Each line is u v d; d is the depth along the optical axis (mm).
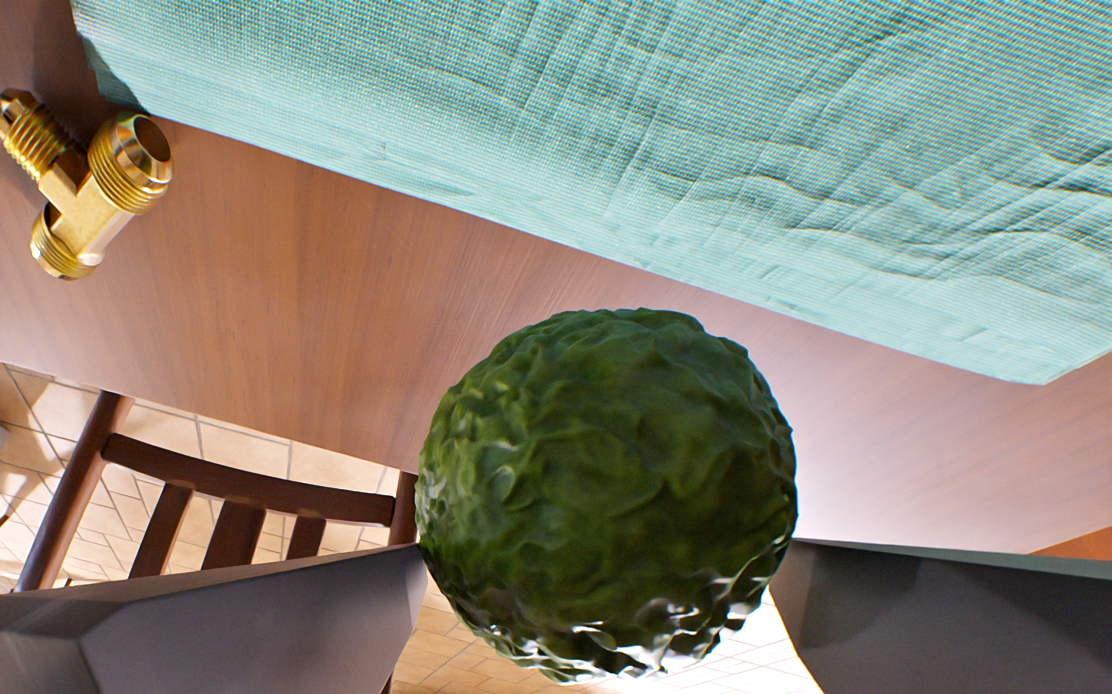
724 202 113
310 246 153
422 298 159
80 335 206
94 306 192
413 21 99
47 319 203
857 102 95
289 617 69
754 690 2207
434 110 110
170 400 229
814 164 104
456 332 167
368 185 135
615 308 149
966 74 89
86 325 201
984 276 114
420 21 99
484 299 155
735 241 119
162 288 178
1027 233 106
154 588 57
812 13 87
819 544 70
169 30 110
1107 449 152
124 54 116
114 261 173
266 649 65
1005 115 92
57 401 1522
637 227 121
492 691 3077
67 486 514
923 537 199
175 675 53
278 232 151
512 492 72
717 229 118
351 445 228
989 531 189
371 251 150
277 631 67
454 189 125
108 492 1959
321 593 75
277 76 112
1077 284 112
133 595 52
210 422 1446
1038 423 150
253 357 196
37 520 2353
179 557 2357
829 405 160
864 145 100
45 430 1675
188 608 54
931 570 53
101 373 224
